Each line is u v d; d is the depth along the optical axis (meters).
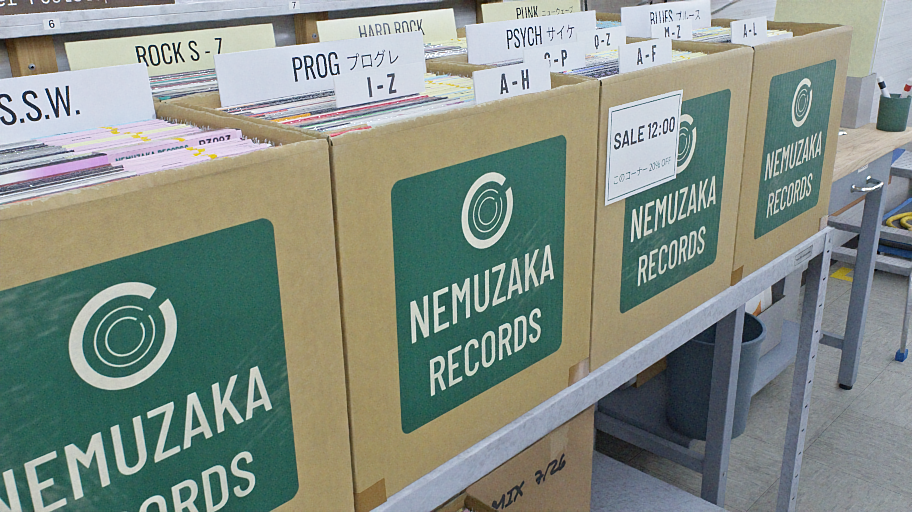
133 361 0.540
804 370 1.540
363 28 1.235
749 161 1.149
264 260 0.598
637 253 0.984
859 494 1.956
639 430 1.956
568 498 1.518
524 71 0.840
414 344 0.735
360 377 0.695
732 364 1.719
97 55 0.964
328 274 0.644
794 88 1.203
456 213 0.736
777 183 1.236
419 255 0.714
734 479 2.019
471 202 0.747
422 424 0.767
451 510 1.243
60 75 0.699
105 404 0.533
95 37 1.061
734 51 1.050
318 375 0.660
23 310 0.482
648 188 0.964
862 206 3.438
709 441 1.801
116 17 1.003
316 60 0.882
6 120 0.674
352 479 0.724
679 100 0.970
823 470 2.047
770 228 1.255
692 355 1.819
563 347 0.911
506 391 0.851
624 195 0.929
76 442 0.524
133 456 0.556
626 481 1.837
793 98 1.208
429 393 0.765
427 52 1.216
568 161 0.841
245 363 0.606
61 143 0.670
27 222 0.473
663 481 2.017
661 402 2.049
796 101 1.218
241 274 0.586
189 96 0.792
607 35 1.154
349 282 0.662
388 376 0.719
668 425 1.952
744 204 1.169
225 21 1.186
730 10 2.252
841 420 2.256
